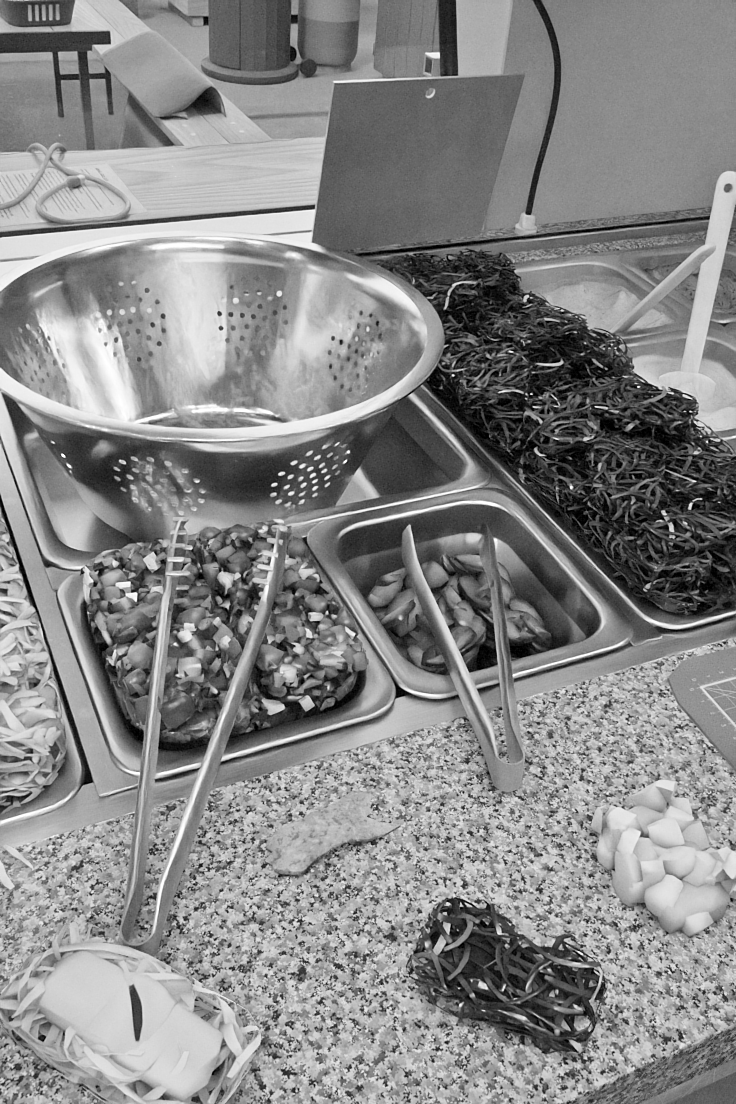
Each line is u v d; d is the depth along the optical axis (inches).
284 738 22.82
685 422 31.27
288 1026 17.92
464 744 23.20
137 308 36.88
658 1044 18.15
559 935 18.98
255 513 30.52
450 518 30.26
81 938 18.39
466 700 23.31
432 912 19.03
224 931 19.23
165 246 36.81
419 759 22.77
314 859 20.24
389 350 34.84
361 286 36.03
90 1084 16.46
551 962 18.46
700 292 38.39
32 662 22.44
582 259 45.13
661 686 25.09
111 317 36.38
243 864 20.37
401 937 19.40
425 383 35.61
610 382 32.96
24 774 21.40
